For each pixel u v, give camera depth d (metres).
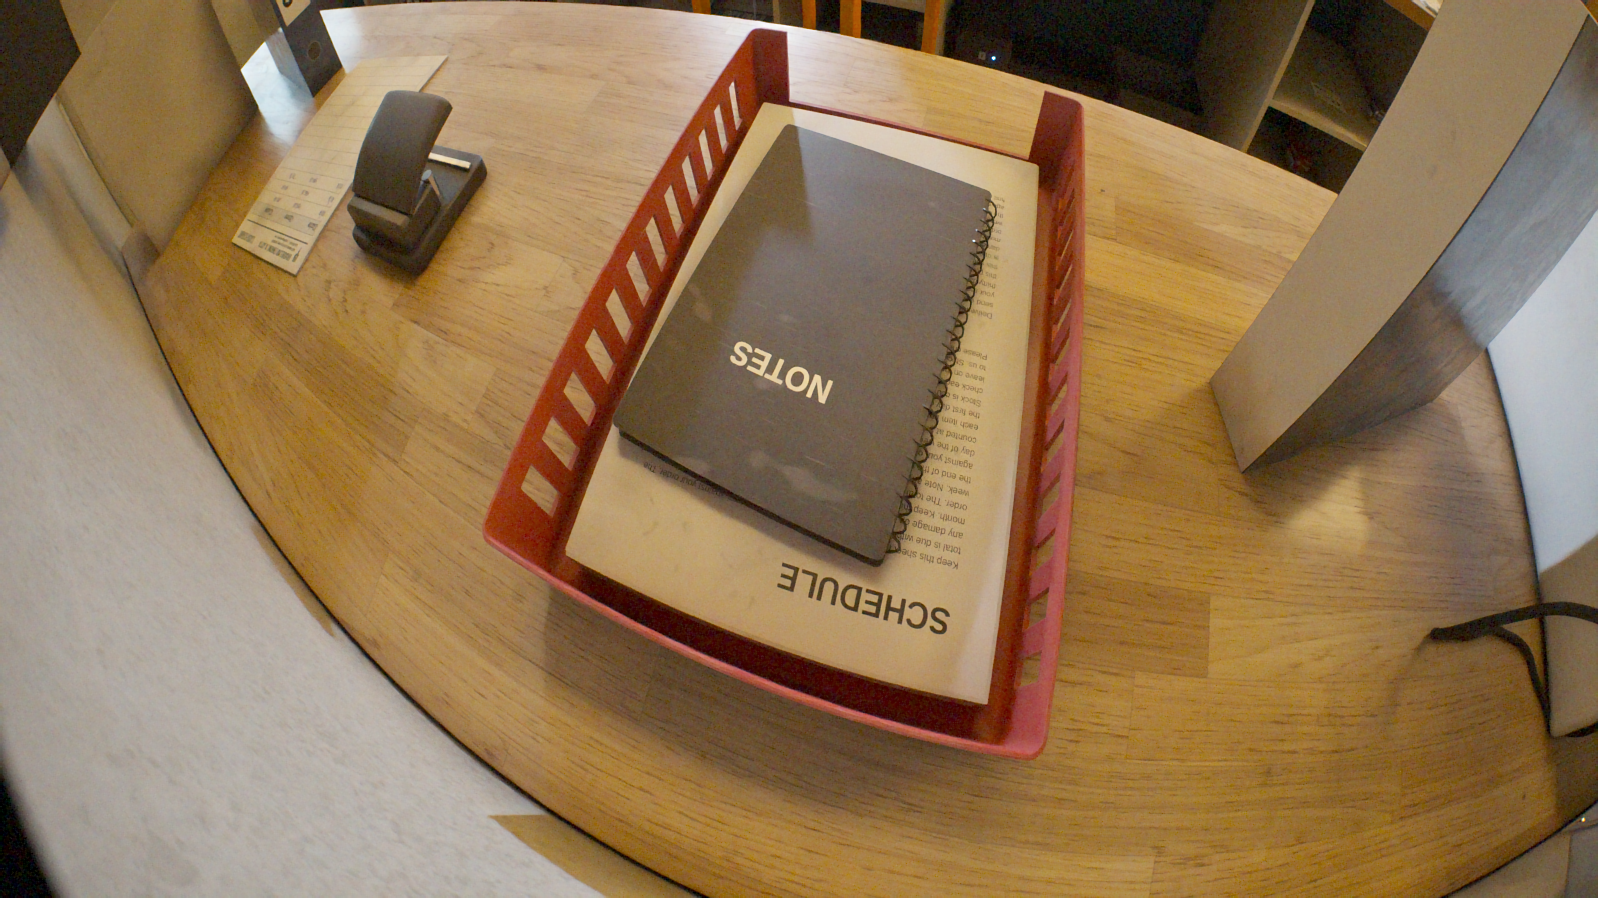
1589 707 0.137
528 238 0.368
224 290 0.307
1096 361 0.348
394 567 0.234
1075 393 0.261
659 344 0.287
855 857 0.200
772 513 0.256
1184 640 0.258
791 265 0.320
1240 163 0.472
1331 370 0.235
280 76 0.507
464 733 0.198
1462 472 0.309
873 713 0.232
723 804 0.207
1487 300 0.216
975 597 0.244
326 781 0.081
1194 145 0.477
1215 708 0.237
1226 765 0.220
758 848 0.198
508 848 0.134
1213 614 0.265
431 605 0.229
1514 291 0.221
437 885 0.083
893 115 0.457
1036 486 0.290
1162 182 0.444
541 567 0.241
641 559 0.239
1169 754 0.226
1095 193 0.428
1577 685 0.158
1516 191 0.141
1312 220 0.443
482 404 0.297
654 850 0.190
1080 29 1.986
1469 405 0.344
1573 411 0.240
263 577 0.160
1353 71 1.536
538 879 0.126
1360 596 0.264
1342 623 0.256
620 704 0.225
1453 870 0.148
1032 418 0.320
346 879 0.054
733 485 0.252
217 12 1.333
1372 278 0.206
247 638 0.101
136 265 0.294
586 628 0.242
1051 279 0.369
